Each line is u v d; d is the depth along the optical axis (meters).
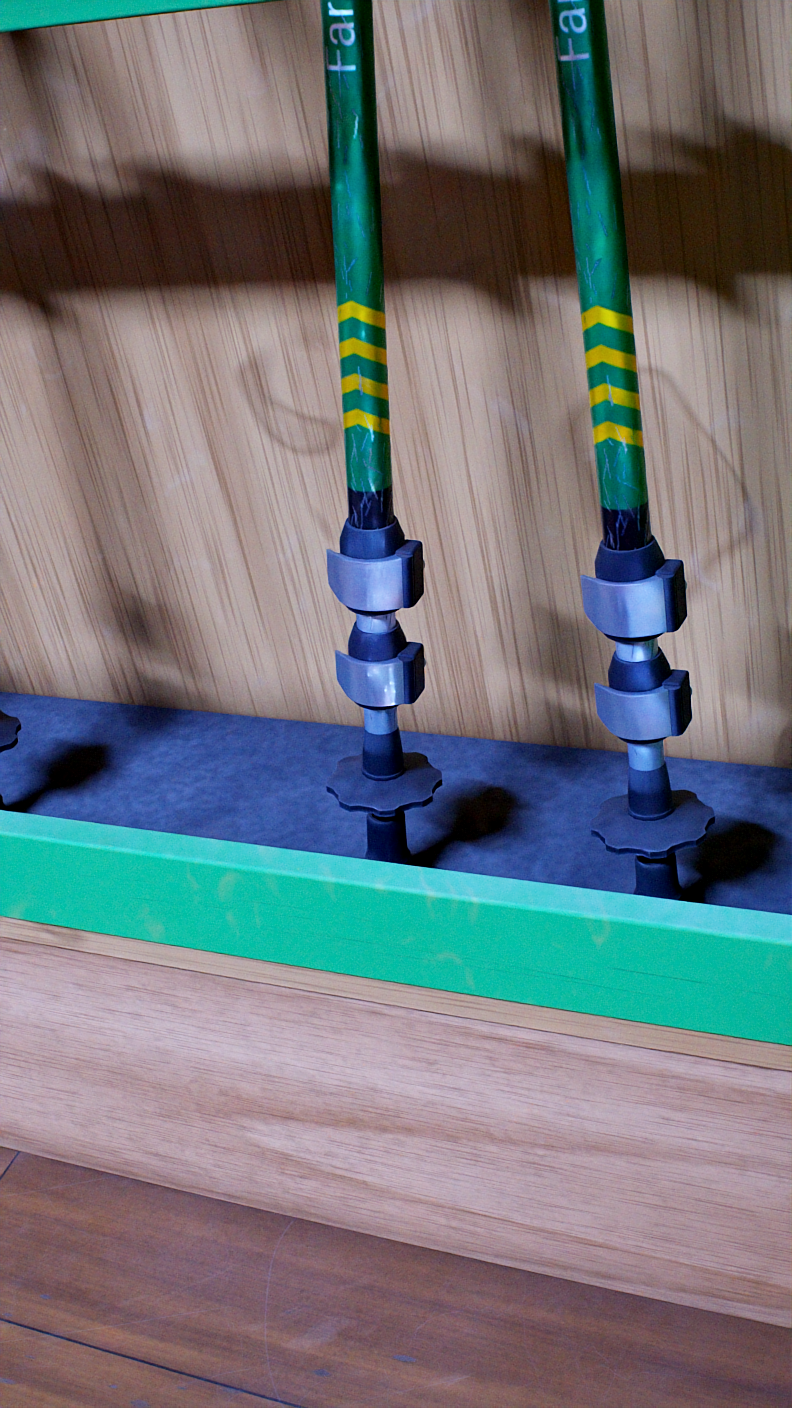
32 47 0.727
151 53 0.707
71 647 0.937
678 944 0.649
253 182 0.724
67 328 0.809
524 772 0.826
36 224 0.781
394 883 0.695
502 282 0.706
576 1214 0.794
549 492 0.758
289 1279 0.859
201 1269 0.874
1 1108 0.944
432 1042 0.760
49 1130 0.937
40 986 0.857
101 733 0.923
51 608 0.926
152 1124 0.892
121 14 0.512
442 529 0.793
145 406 0.819
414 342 0.740
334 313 0.747
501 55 0.649
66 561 0.900
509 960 0.691
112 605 0.906
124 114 0.729
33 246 0.789
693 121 0.635
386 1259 0.858
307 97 0.691
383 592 0.683
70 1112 0.917
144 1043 0.850
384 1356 0.811
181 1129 0.883
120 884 0.762
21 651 0.955
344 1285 0.850
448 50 0.656
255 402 0.792
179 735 0.907
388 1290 0.842
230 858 0.728
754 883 0.732
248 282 0.755
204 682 0.913
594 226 0.580
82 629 0.926
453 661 0.836
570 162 0.574
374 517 0.675
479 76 0.658
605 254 0.584
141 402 0.818
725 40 0.613
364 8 0.582
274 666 0.886
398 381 0.755
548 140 0.662
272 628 0.871
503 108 0.662
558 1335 0.803
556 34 0.556
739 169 0.639
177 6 0.503
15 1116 0.943
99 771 0.893
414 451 0.773
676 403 0.708
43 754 0.916
